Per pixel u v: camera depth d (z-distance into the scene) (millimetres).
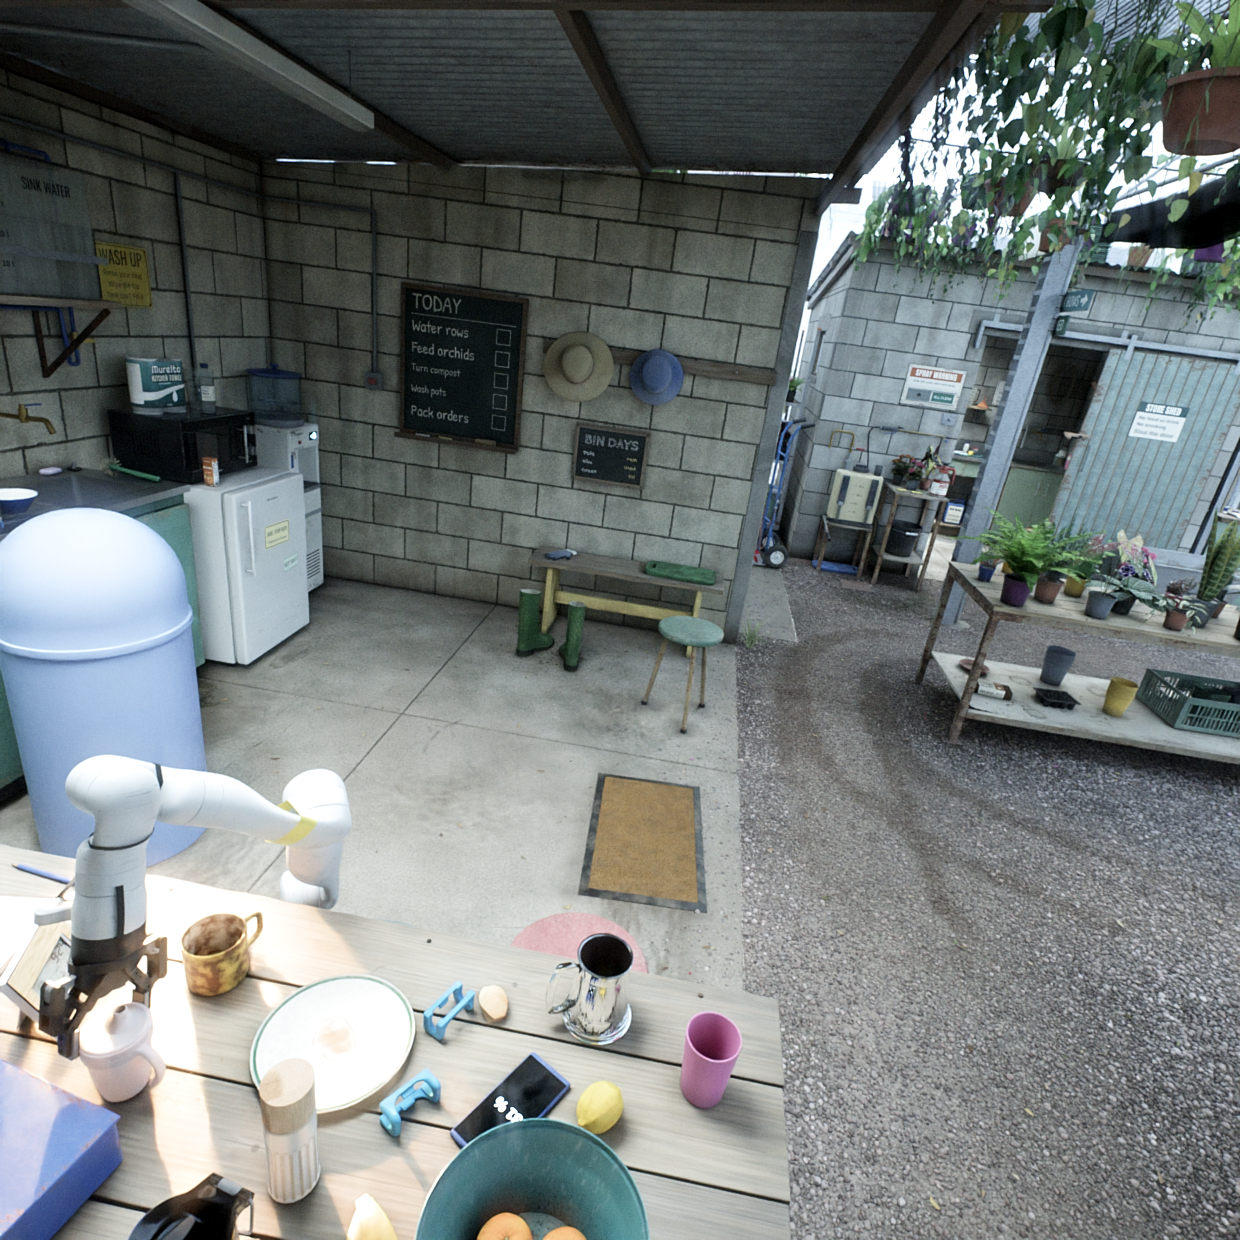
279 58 1904
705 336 3827
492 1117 940
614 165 3680
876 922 2406
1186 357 5464
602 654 4063
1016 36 2061
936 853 2787
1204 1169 1769
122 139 2953
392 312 3986
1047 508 7834
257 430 3856
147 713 2070
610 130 3088
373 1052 1005
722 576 4221
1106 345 5535
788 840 2747
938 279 5522
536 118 2974
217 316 3668
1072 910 2583
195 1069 960
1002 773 3412
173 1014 1026
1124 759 3691
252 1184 846
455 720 3229
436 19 2062
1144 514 5906
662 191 3608
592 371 3872
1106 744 3813
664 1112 984
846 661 4420
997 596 3488
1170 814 3261
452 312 3932
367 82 2614
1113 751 3758
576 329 3896
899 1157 1703
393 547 4498
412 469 4299
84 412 2991
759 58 2199
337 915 1222
